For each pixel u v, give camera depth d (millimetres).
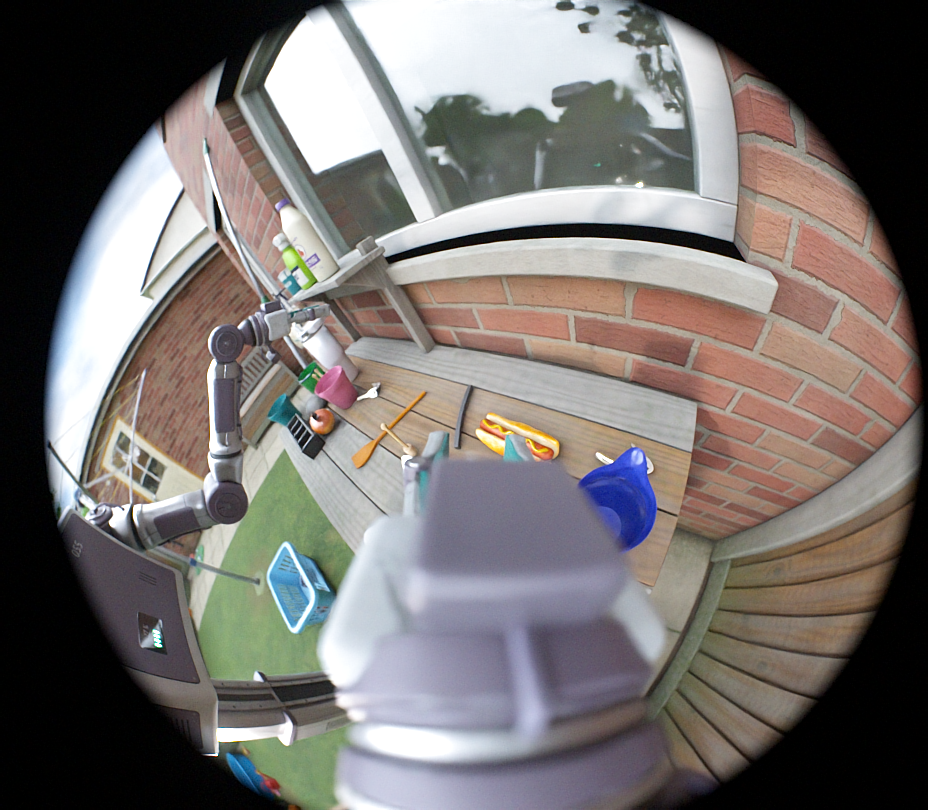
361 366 812
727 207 155
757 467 358
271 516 1733
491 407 510
